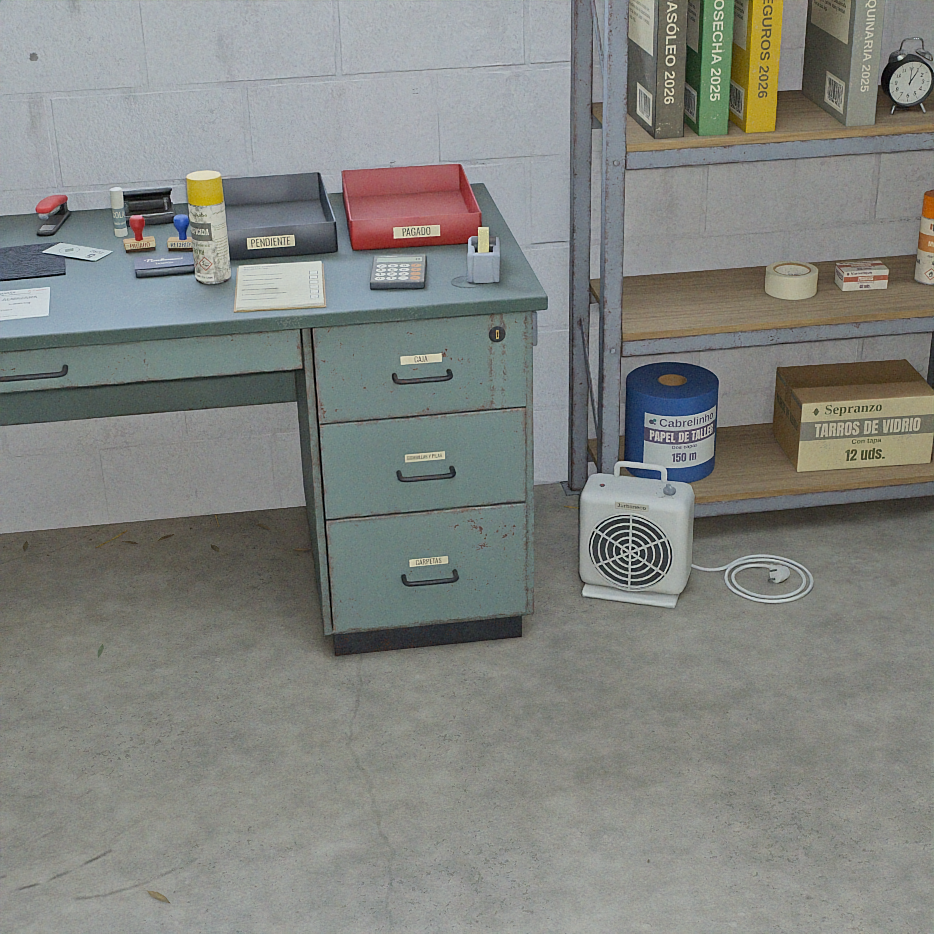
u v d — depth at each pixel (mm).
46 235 3258
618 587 3396
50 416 3550
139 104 3346
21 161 3362
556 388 3777
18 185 3383
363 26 3344
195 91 3351
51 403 3537
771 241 3692
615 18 3057
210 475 3743
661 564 3347
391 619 3164
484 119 3468
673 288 3582
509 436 3025
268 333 2863
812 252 3721
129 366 2852
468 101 3446
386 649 3250
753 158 3223
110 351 2834
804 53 3456
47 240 3233
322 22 3328
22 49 3263
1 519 3715
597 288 3594
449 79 3420
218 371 2881
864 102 3231
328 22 3330
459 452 3024
